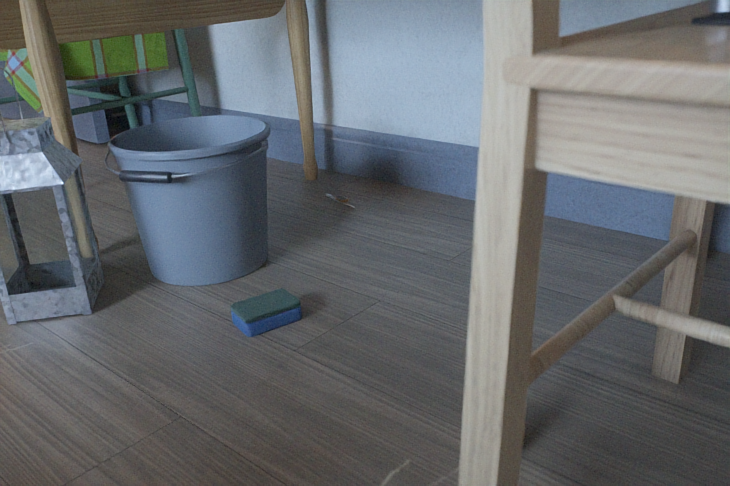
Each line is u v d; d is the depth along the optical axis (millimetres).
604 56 387
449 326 1021
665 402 824
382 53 1596
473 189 1529
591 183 1335
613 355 925
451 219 1434
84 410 873
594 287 1112
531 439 775
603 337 969
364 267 1233
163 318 1093
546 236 1321
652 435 770
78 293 1102
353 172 1767
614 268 1174
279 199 1618
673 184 386
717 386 848
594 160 415
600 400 834
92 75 1703
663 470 718
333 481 729
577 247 1265
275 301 1057
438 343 978
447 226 1398
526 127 427
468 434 523
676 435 768
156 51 1834
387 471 739
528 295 482
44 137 1053
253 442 796
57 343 1037
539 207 464
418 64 1538
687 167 378
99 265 1212
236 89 2003
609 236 1305
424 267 1220
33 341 1047
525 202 448
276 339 1013
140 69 1807
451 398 854
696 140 370
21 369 973
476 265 480
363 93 1677
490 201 459
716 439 758
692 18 516
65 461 783
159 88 2274
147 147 1284
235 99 2022
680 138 375
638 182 400
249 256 1219
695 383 856
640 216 1290
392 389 879
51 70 1188
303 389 890
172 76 2201
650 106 381
